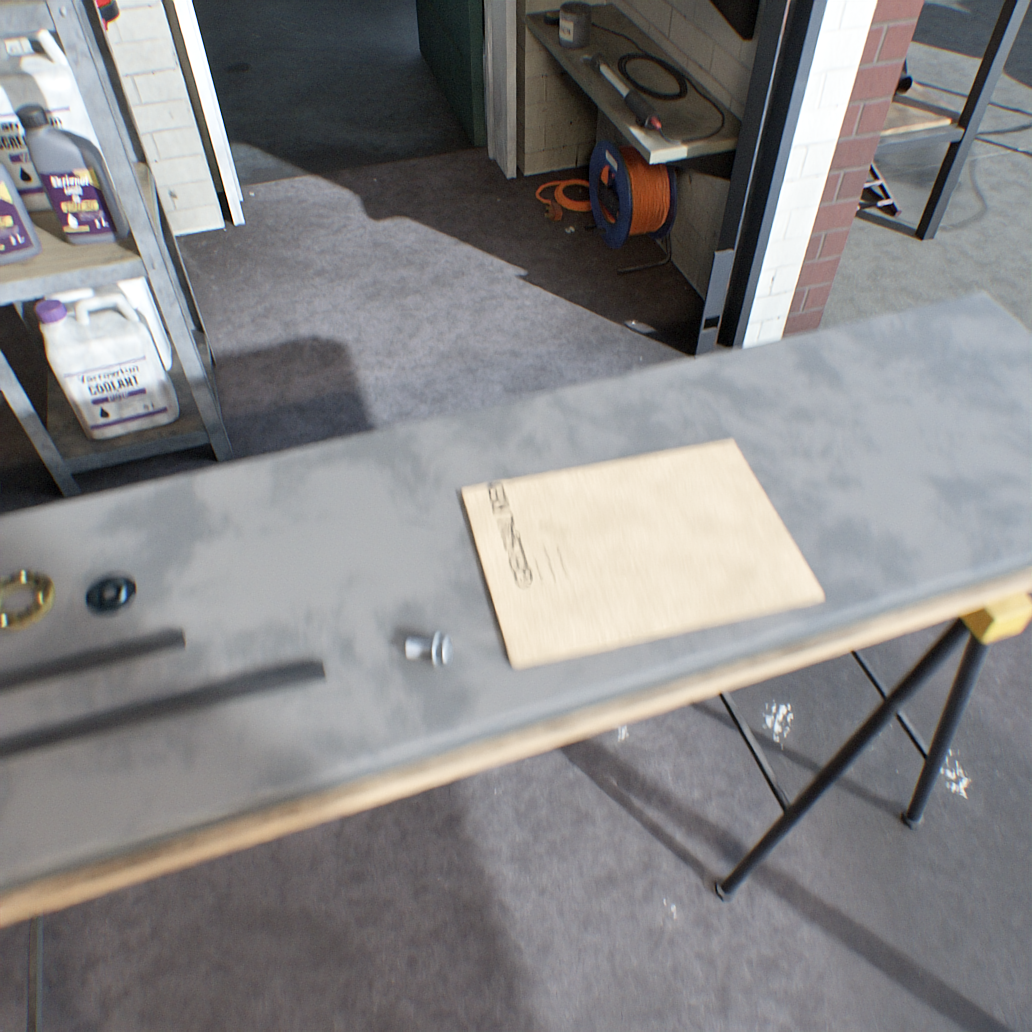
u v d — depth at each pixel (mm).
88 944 1301
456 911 1335
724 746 1515
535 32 2337
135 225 1510
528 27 2455
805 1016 1245
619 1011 1248
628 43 2251
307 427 2027
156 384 1803
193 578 817
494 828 1419
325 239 2541
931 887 1363
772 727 1539
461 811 1437
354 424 2035
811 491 893
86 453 1828
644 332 2267
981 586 854
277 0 3745
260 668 754
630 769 1486
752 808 1443
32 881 653
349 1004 1252
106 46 1622
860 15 1658
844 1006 1254
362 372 2156
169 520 863
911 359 1032
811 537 854
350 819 1427
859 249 2525
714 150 1923
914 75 3295
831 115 1802
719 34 1975
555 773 1481
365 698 736
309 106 3095
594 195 2469
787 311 2184
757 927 1323
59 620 785
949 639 915
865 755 1505
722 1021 1241
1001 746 1518
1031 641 1658
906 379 1009
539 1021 1239
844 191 1962
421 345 2226
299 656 762
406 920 1326
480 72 2713
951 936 1316
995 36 2150
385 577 819
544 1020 1240
